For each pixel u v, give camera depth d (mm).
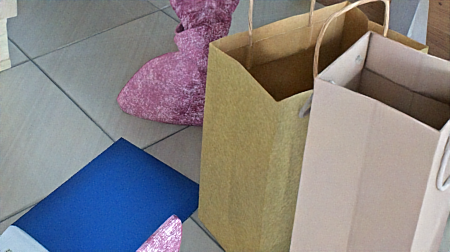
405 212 581
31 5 1436
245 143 791
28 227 924
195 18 1039
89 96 1170
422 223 590
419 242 606
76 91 1183
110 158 1032
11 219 945
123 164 1020
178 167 1023
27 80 1213
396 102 659
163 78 1074
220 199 872
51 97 1170
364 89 681
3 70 1245
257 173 779
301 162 777
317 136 616
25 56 1276
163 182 988
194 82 1062
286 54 880
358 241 633
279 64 883
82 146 1065
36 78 1217
